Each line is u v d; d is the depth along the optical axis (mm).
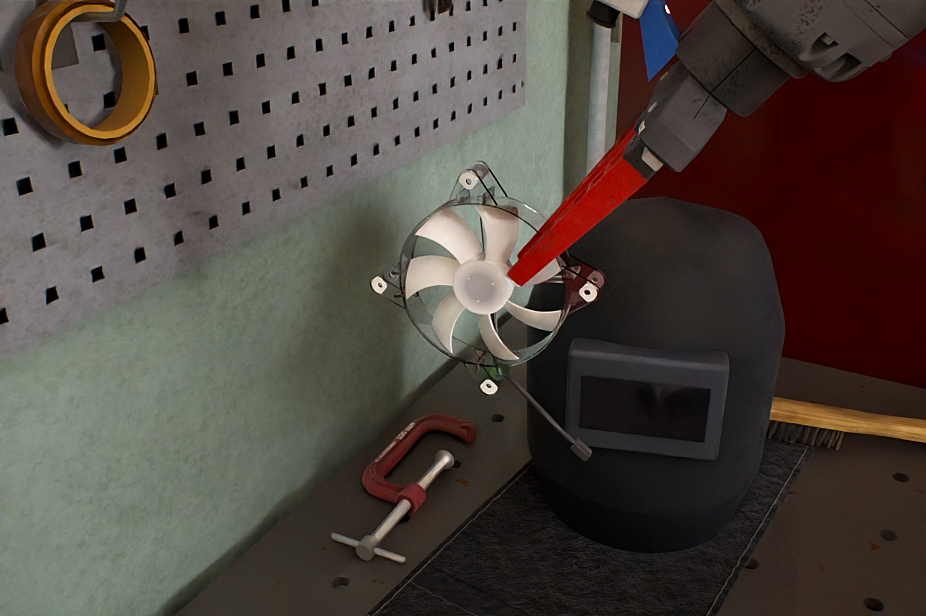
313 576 797
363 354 971
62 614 677
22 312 576
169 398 728
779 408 932
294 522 864
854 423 934
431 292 1075
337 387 940
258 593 779
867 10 373
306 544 835
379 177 926
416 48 909
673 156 413
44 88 517
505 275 525
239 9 685
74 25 565
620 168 446
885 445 960
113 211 622
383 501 890
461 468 937
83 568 686
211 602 771
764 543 825
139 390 698
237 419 809
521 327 1222
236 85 699
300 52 757
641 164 441
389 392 1037
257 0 700
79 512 671
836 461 936
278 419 862
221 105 690
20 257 566
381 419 1034
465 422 975
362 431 1003
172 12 630
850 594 765
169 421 734
